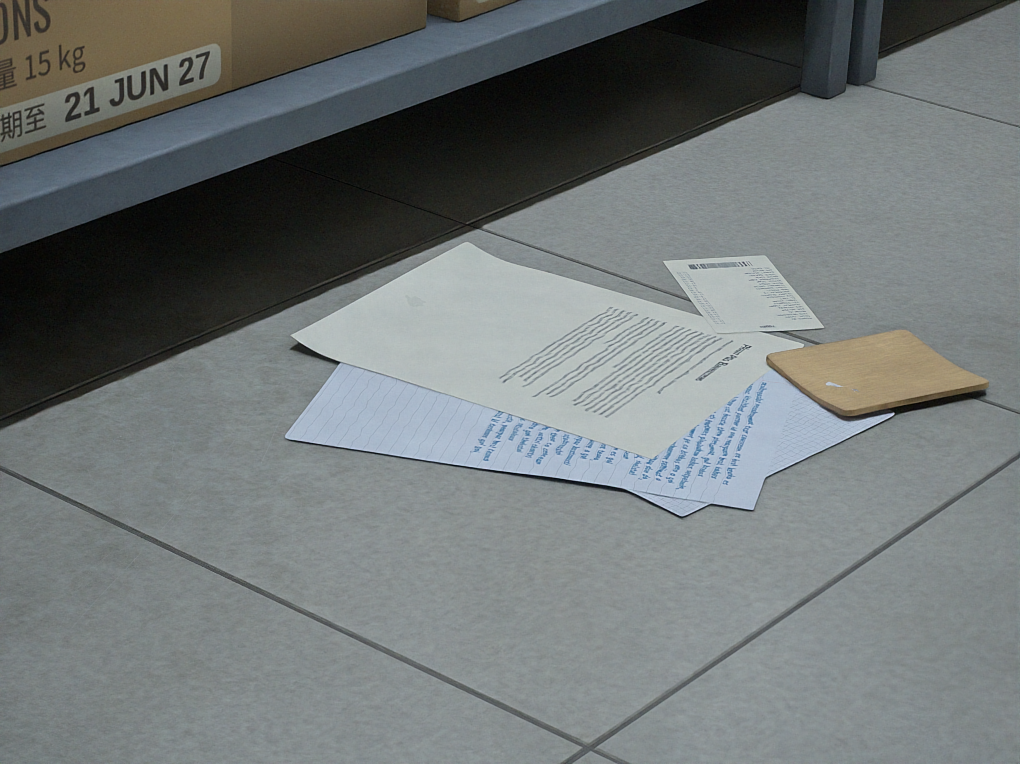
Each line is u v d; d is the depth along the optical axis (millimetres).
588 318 1770
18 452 1561
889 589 1448
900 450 1607
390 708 1317
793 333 1765
